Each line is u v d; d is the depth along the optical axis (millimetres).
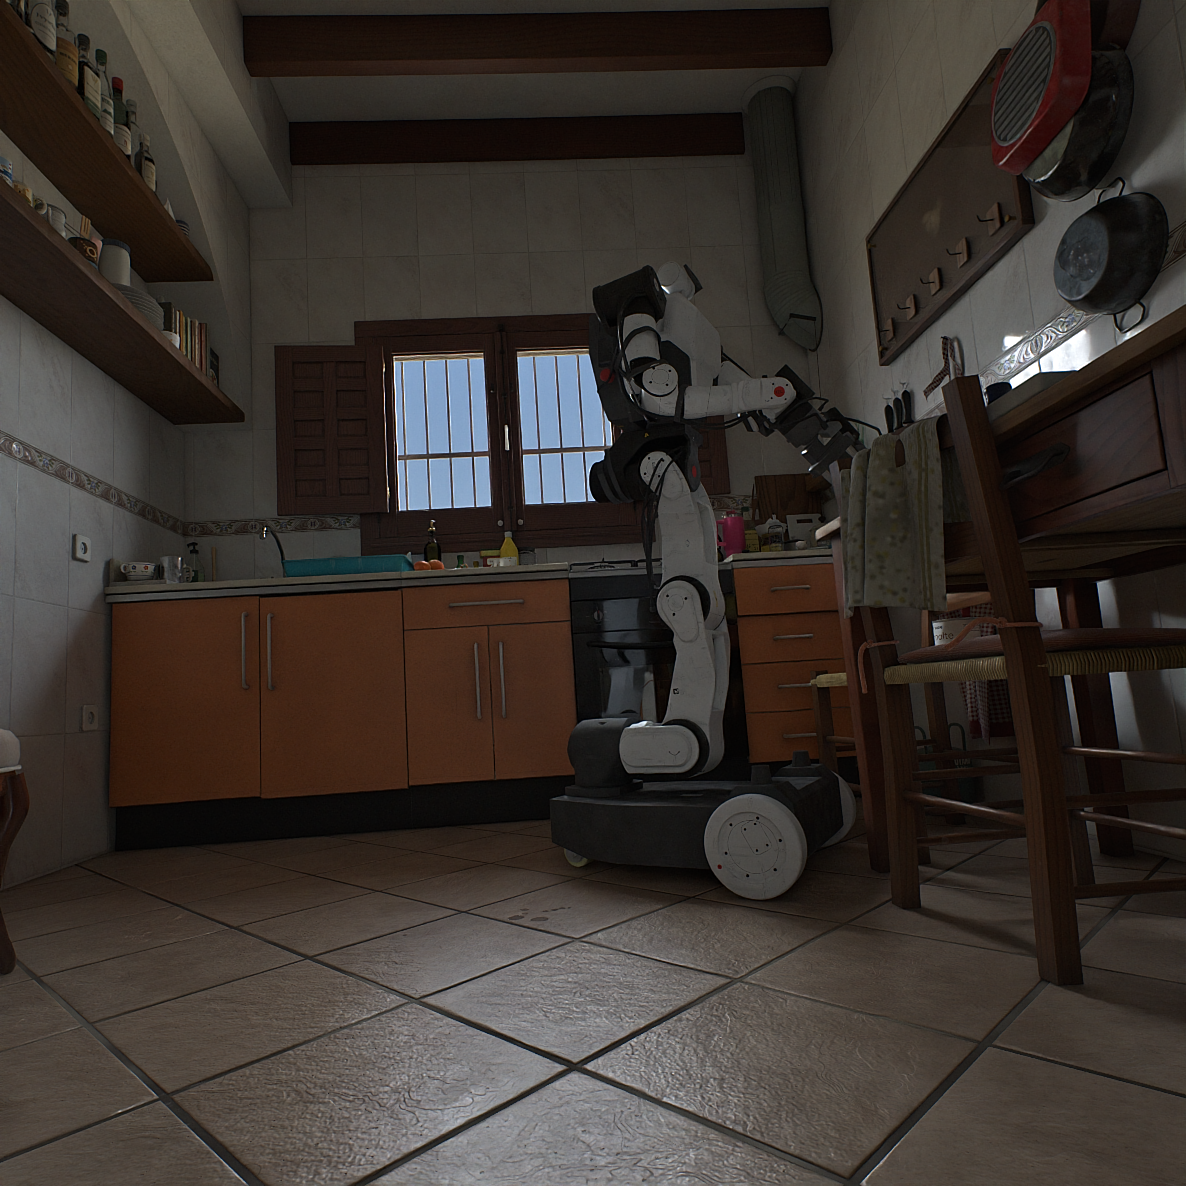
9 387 2281
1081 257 1703
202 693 2692
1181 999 979
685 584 1866
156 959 1404
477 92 3495
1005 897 1454
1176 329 817
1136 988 1018
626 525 3432
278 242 3552
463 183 3632
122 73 2625
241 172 3334
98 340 2564
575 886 1734
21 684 2256
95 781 2596
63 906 1884
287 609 2743
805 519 3457
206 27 2676
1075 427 1005
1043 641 1139
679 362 1910
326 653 2729
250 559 3358
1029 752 1087
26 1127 843
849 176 3058
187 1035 1054
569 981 1155
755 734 2761
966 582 1687
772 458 3526
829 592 2820
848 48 3015
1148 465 893
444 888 1796
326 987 1199
